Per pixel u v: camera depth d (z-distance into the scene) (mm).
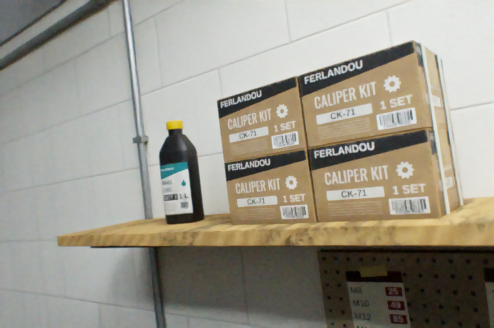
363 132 528
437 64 570
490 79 624
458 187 557
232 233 610
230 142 675
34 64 1489
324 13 789
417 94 483
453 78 655
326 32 787
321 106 566
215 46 959
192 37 1004
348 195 544
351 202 541
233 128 670
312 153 577
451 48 656
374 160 519
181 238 677
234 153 670
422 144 481
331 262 770
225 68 942
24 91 1541
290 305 850
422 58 505
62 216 1394
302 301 833
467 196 647
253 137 644
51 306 1453
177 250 1053
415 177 487
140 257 1145
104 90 1231
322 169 568
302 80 585
